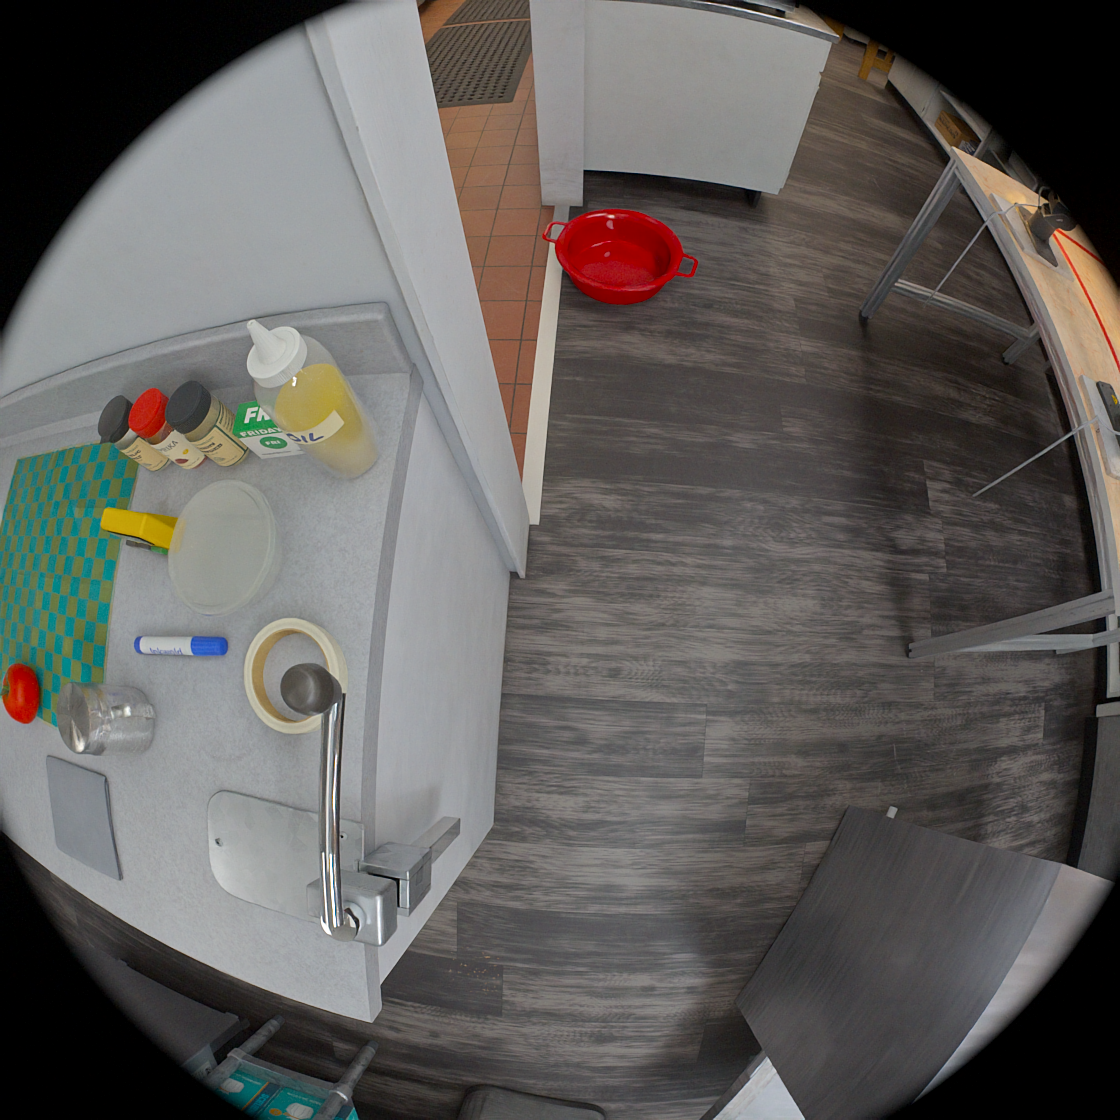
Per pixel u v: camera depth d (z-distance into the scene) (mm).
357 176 257
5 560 472
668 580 1393
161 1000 931
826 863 1202
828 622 1368
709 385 1501
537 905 1235
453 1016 1160
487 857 1262
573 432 1472
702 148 1416
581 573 1398
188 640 436
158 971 1131
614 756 1311
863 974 779
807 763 1298
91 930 1137
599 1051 1135
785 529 1418
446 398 551
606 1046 1138
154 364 424
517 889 1244
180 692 442
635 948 1208
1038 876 509
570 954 1206
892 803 1268
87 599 460
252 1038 944
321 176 264
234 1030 973
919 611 1371
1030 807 1235
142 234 266
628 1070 1116
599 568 1400
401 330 455
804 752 1304
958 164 781
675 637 1366
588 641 1365
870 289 1596
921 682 1332
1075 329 655
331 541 469
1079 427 615
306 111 204
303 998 381
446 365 501
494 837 1272
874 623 1366
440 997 1174
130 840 408
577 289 1572
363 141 228
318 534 471
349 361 465
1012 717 1300
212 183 242
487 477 780
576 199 1622
